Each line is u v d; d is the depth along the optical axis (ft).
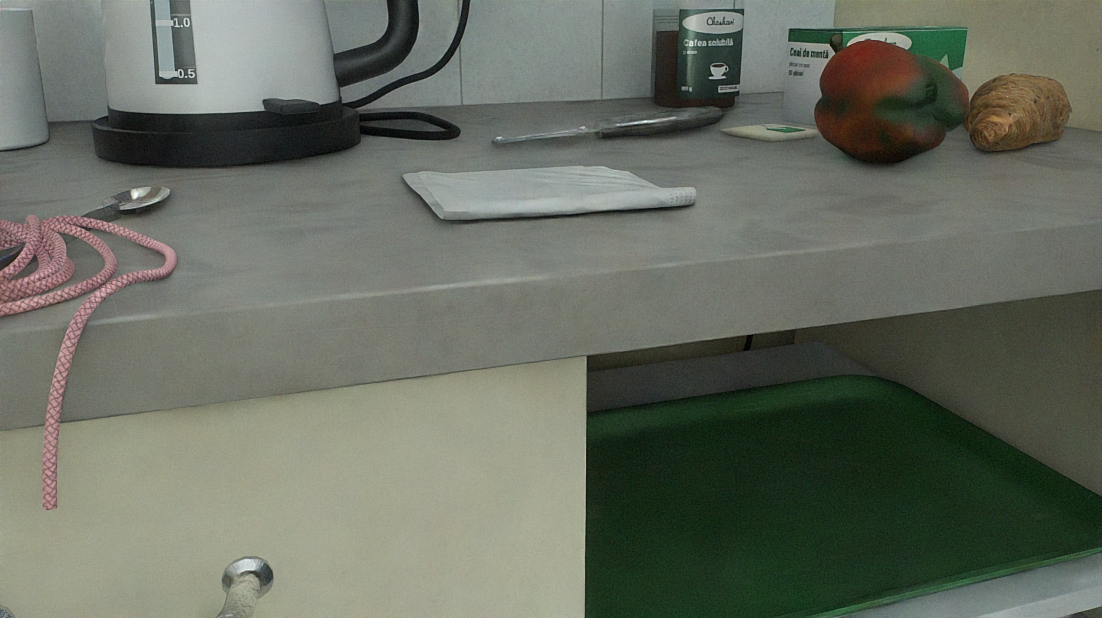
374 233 1.351
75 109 2.648
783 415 2.863
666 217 1.438
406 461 1.266
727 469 2.536
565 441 1.337
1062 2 3.650
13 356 0.974
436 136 2.236
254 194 1.631
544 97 3.074
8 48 2.072
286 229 1.378
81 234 1.224
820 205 1.515
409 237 1.327
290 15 1.945
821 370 3.237
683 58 2.686
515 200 1.418
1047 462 2.534
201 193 1.642
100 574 1.178
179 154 1.876
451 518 1.316
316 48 2.020
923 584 1.934
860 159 1.903
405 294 1.090
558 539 1.386
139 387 1.025
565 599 1.424
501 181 1.659
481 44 2.956
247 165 1.922
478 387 1.267
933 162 1.904
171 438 1.154
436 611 1.356
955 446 2.653
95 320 0.992
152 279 1.089
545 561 1.390
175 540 1.196
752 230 1.354
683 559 2.129
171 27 1.848
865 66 1.806
